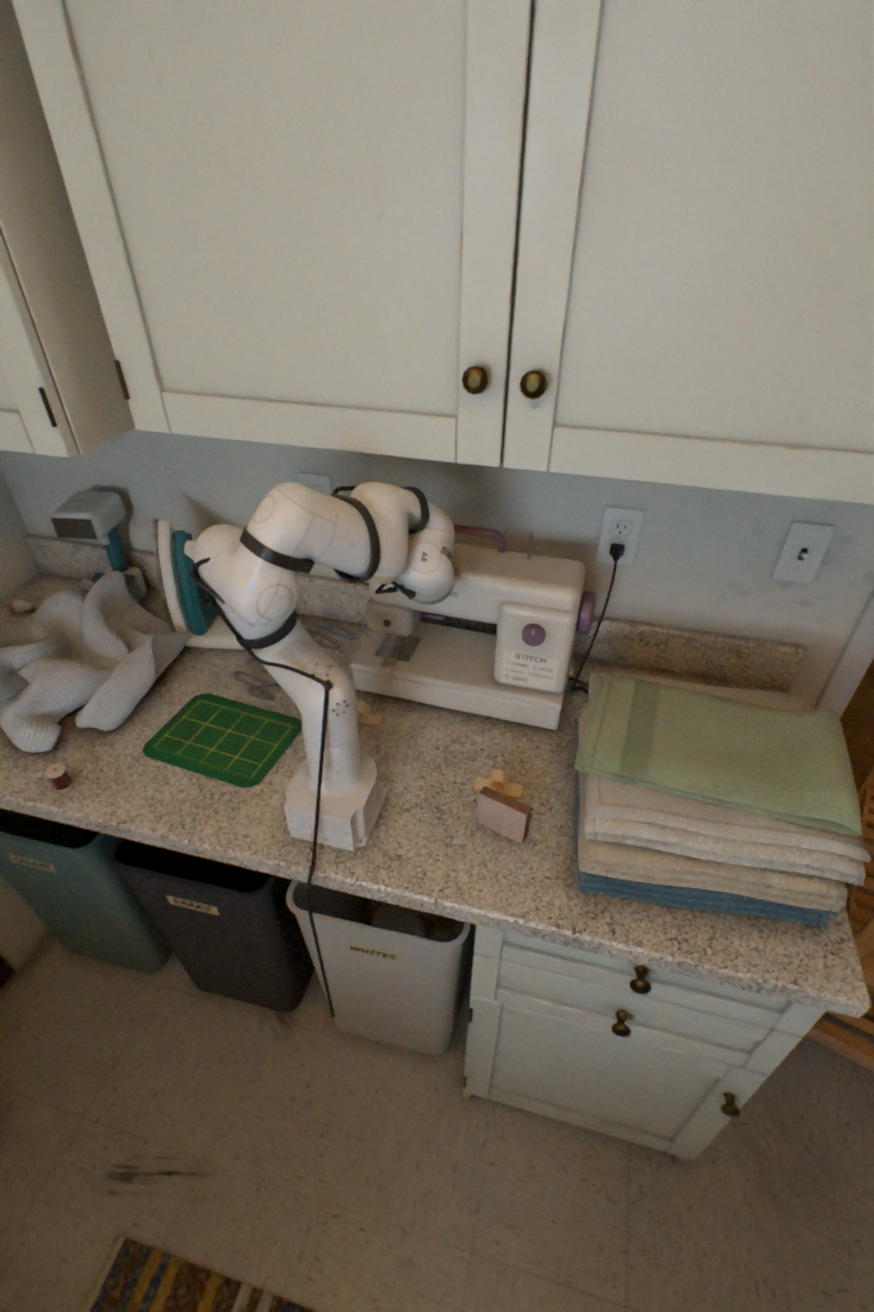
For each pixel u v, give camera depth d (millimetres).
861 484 717
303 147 664
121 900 1475
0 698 1118
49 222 788
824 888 798
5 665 1134
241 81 643
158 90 666
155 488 1365
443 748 1120
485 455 806
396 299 730
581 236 650
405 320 741
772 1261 1267
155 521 1211
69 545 1501
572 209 632
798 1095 1494
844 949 837
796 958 828
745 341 669
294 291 753
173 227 744
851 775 830
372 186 669
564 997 1049
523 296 689
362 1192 1348
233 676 1273
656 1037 1037
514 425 775
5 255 742
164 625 1378
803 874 812
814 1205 1336
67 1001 1650
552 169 617
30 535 1531
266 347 802
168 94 666
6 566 1496
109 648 1225
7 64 706
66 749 1113
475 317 713
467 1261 1265
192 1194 1344
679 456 748
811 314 641
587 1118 1322
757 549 1116
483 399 765
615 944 843
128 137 699
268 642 874
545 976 1008
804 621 1175
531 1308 1213
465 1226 1306
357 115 636
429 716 1185
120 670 1148
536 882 913
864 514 1037
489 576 1038
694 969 828
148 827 984
